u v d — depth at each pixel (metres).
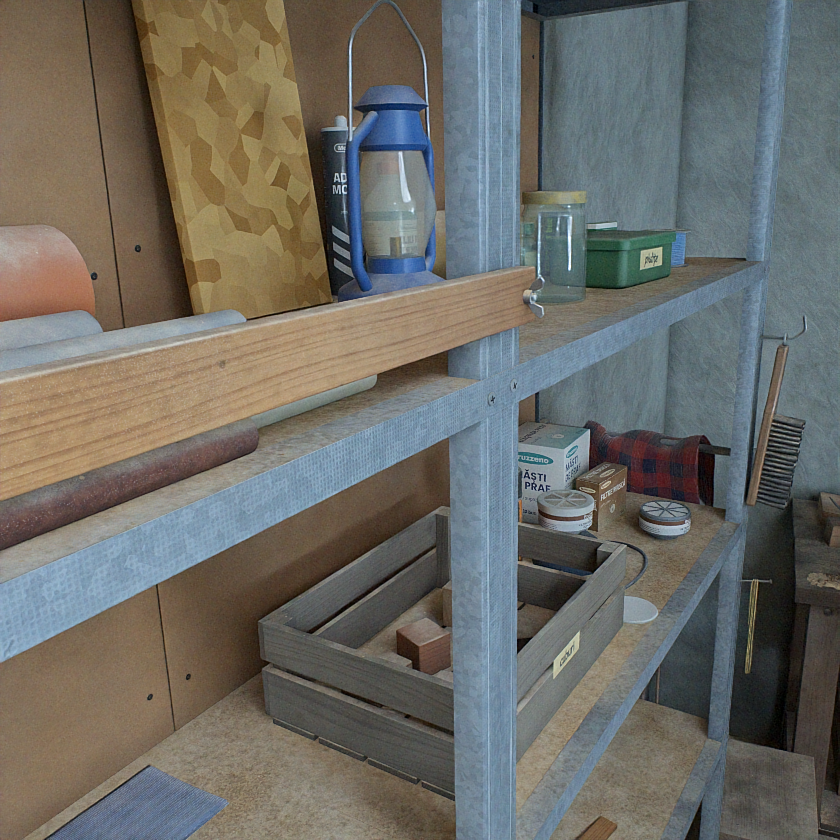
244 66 0.864
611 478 1.467
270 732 0.940
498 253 0.571
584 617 0.989
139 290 0.826
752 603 1.521
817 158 2.252
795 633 2.525
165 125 0.781
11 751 0.770
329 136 0.970
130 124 0.793
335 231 0.999
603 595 1.040
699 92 2.321
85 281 0.647
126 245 0.806
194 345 0.331
